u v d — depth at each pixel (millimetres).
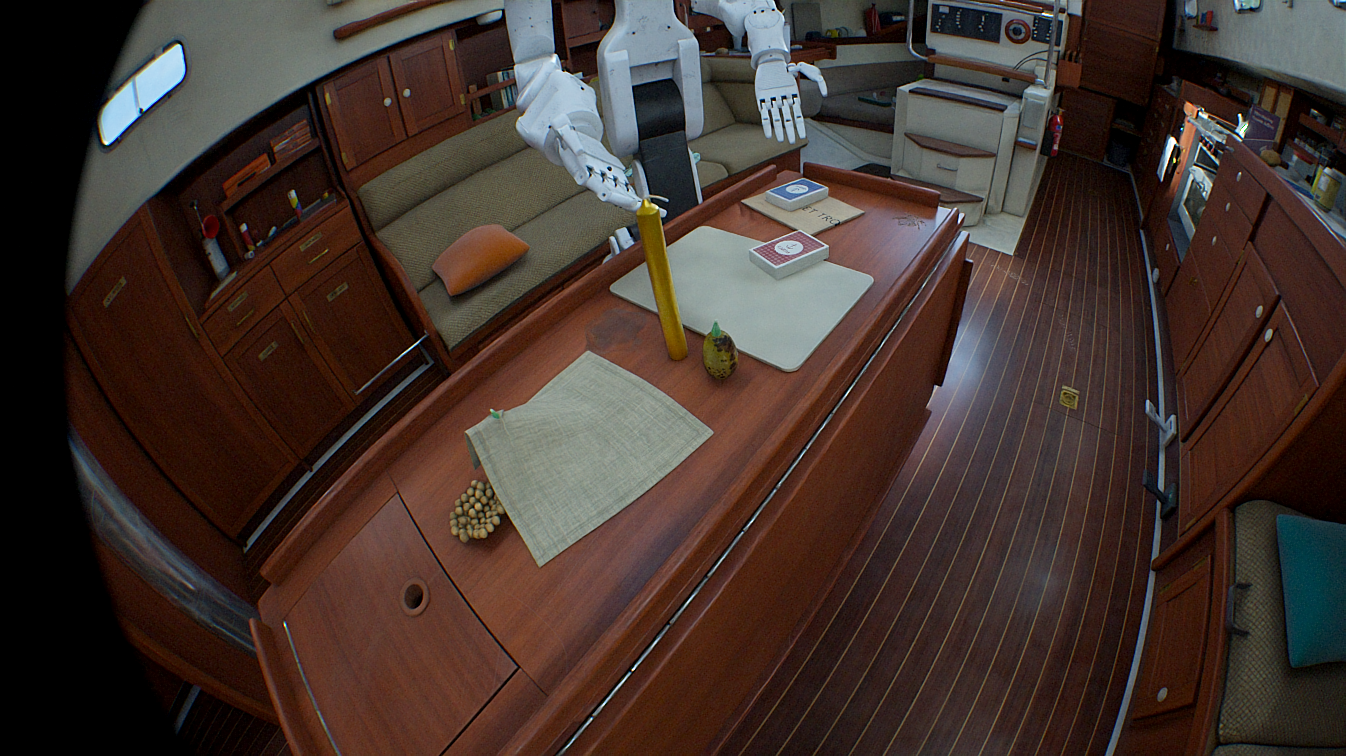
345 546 276
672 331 470
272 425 841
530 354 502
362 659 199
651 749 310
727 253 657
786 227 725
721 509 334
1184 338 1324
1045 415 1373
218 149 569
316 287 957
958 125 2223
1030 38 2191
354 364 1176
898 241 695
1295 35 727
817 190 780
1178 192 1835
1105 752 601
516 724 206
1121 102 3408
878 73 3447
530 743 183
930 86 2440
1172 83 2573
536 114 465
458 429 409
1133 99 2990
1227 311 1017
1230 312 998
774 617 510
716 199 750
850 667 841
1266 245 836
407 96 1173
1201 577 682
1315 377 517
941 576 1001
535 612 279
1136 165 3154
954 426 1352
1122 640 808
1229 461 777
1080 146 3517
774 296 578
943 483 1204
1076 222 2460
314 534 264
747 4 760
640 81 842
